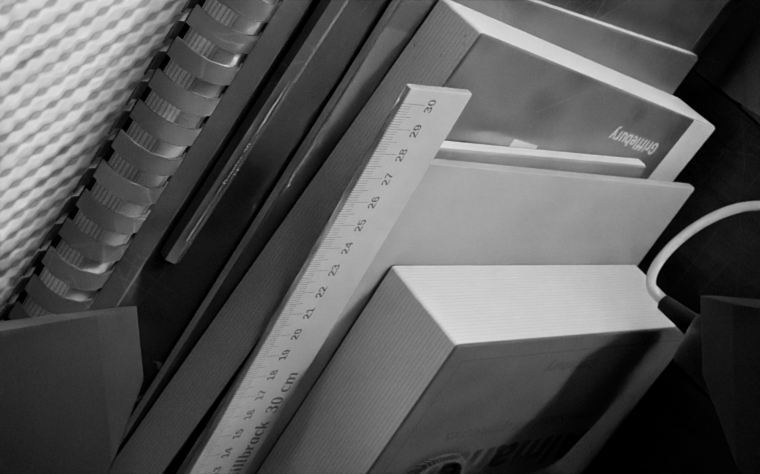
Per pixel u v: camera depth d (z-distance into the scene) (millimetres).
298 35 365
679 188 498
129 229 370
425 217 397
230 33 345
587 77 423
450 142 394
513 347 400
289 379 404
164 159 360
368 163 355
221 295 418
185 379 425
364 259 386
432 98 354
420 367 386
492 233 430
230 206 399
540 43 423
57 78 351
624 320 458
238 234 411
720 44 529
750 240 506
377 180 363
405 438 395
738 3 515
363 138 395
